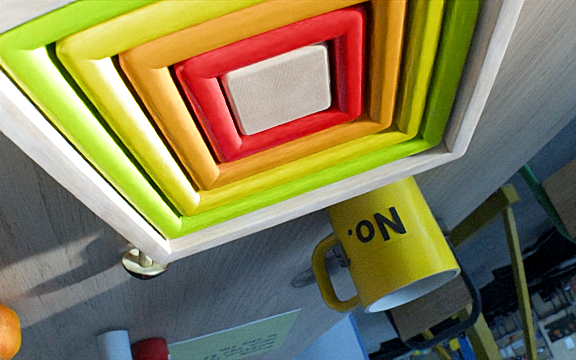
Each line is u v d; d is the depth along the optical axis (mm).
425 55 171
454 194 491
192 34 131
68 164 148
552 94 364
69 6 105
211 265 435
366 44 173
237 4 124
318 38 151
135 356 575
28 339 457
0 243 284
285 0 132
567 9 266
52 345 498
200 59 144
